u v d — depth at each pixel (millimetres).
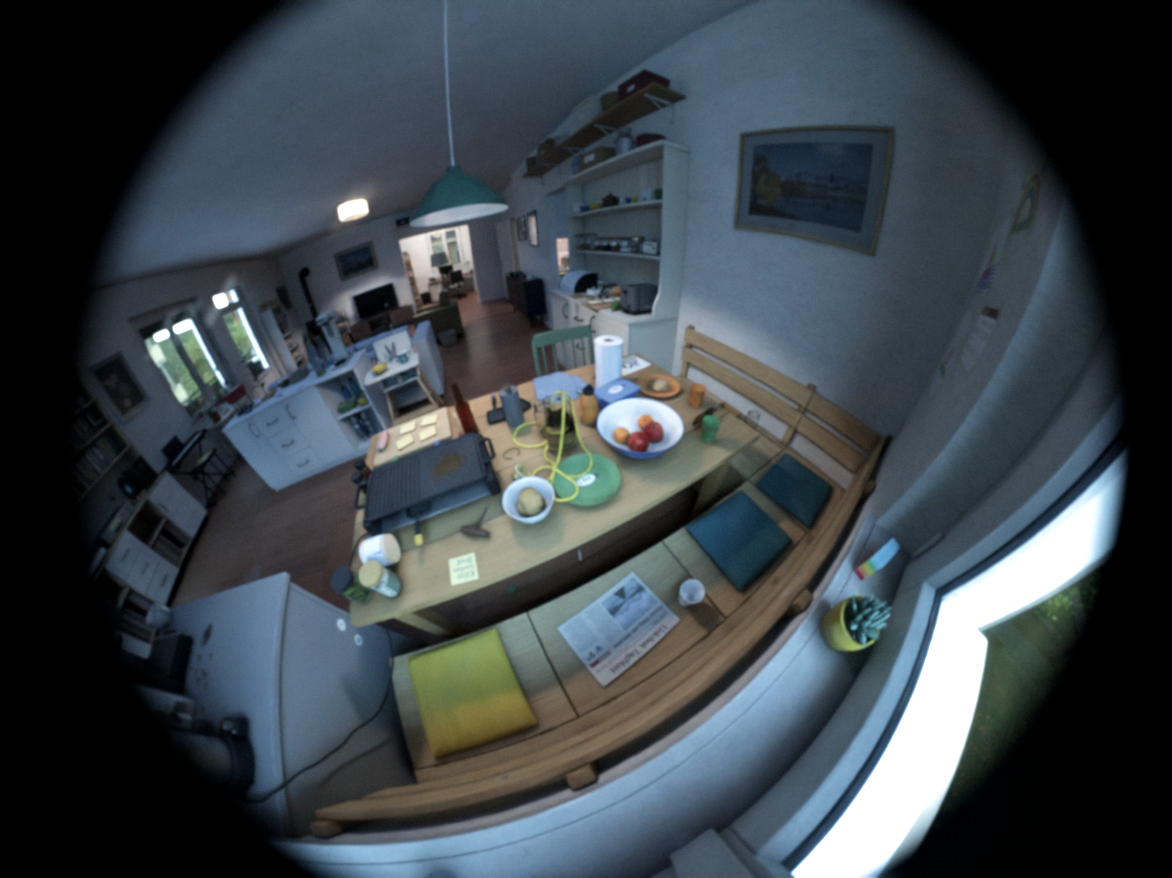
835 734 117
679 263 1517
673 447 923
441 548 624
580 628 694
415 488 670
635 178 1486
